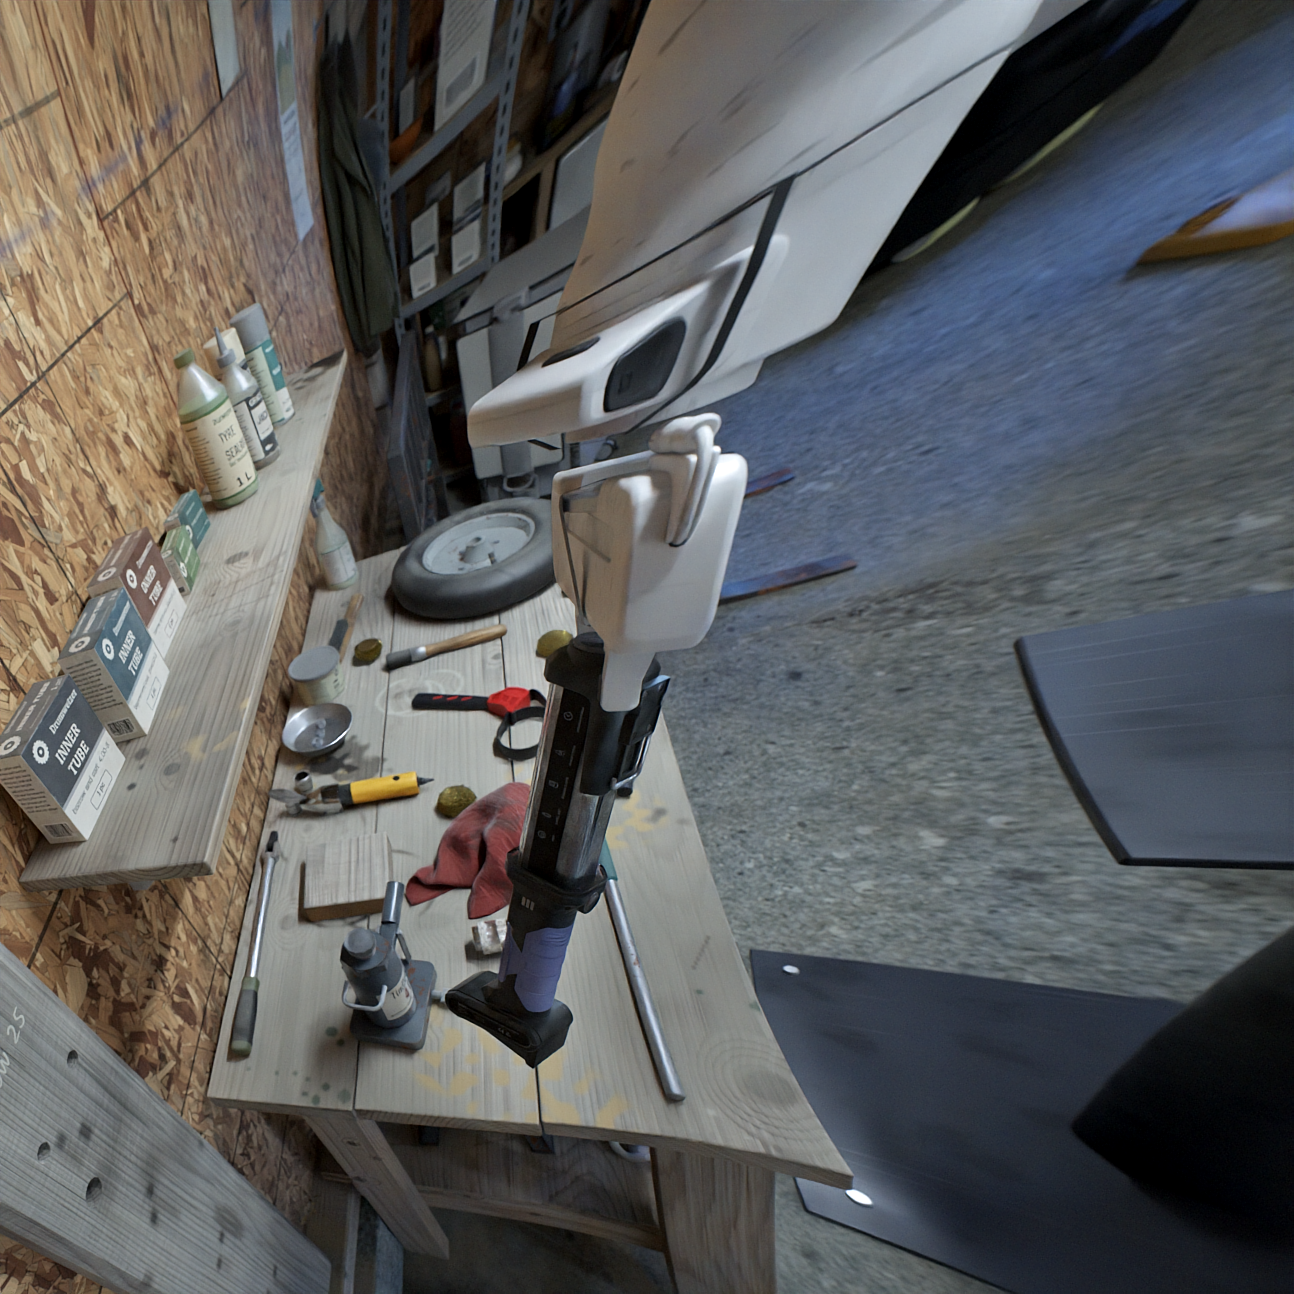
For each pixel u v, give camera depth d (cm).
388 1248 143.9
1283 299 231.0
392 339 413.9
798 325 31.7
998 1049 141.2
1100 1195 130.6
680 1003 82.5
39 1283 72.6
